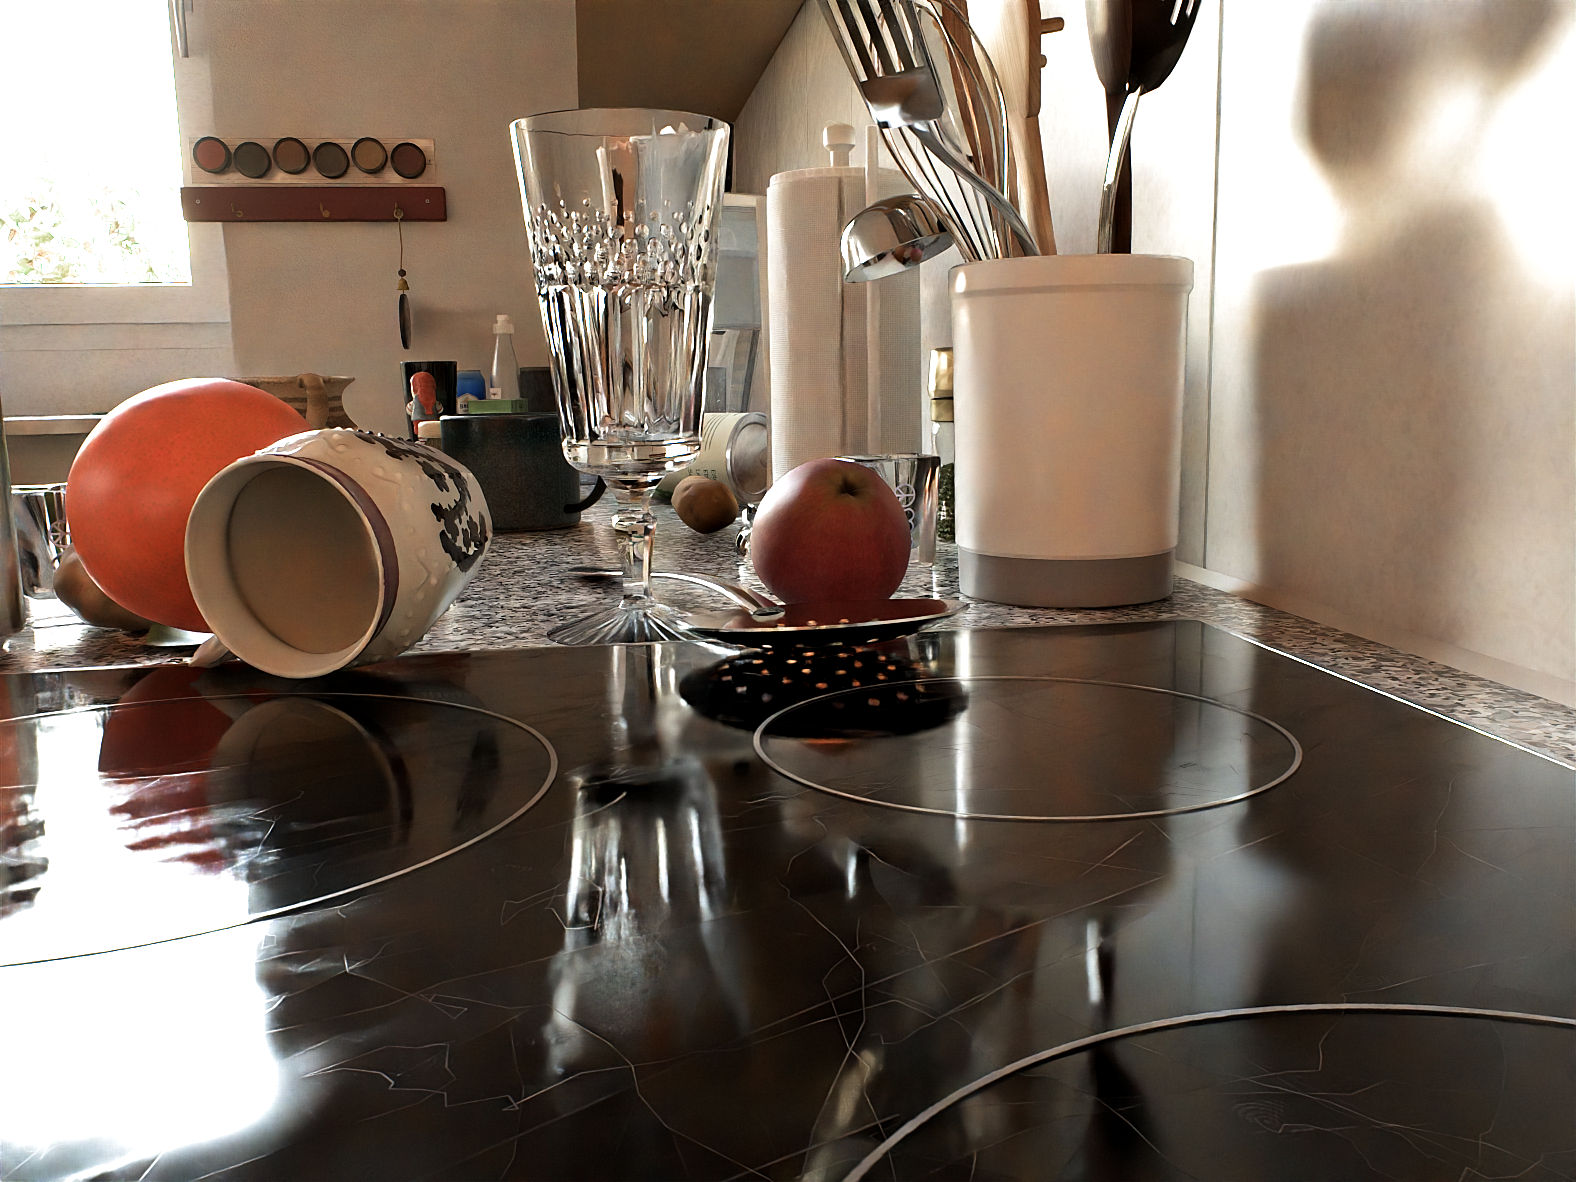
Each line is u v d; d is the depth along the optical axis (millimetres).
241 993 226
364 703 428
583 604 639
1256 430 616
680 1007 218
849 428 931
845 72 1515
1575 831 291
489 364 2596
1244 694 418
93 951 244
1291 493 588
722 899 262
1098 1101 187
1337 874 269
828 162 1640
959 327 619
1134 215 742
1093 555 596
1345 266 539
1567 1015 209
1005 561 611
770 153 2130
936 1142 178
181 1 2583
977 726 387
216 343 2755
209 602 458
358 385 2568
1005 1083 193
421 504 454
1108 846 287
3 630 540
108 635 582
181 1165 176
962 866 277
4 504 541
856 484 562
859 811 313
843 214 910
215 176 2474
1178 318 598
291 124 2480
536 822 310
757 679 452
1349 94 531
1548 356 427
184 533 485
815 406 932
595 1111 187
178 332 2741
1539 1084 190
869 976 228
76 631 594
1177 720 389
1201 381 669
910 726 388
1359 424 534
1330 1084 191
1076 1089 191
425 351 2576
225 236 2494
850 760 355
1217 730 377
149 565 490
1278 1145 176
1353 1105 185
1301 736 370
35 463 2676
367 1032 211
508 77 2521
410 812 319
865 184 905
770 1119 184
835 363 924
